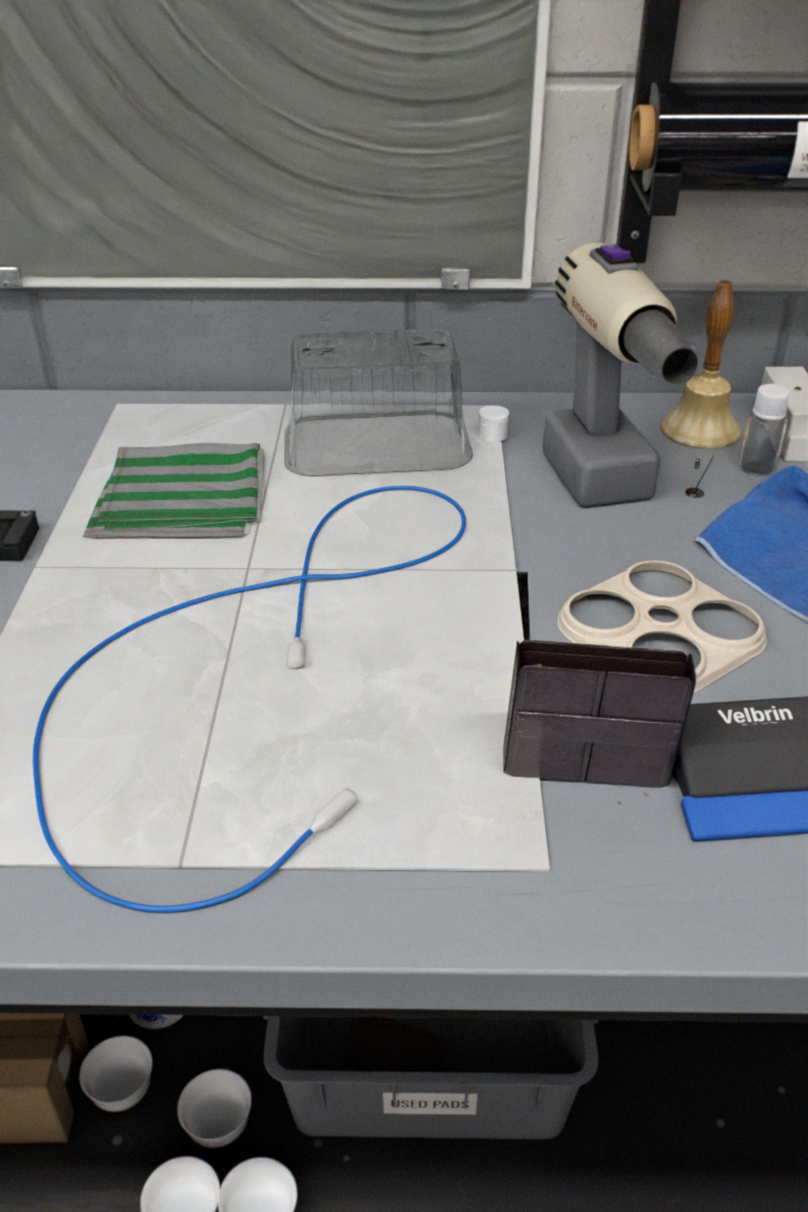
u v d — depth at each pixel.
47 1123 1.198
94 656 0.841
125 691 0.808
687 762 0.719
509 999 0.636
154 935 0.640
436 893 0.664
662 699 0.685
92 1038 1.327
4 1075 1.163
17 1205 1.171
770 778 0.715
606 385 1.007
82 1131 1.236
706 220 1.102
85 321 1.177
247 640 0.856
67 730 0.775
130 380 1.219
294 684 0.814
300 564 0.939
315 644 0.852
